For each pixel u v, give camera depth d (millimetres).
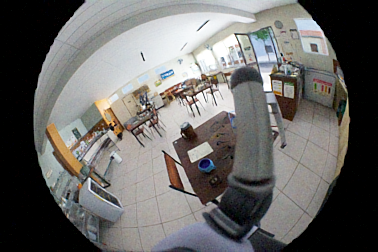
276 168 850
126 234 496
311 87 972
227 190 156
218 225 91
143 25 928
